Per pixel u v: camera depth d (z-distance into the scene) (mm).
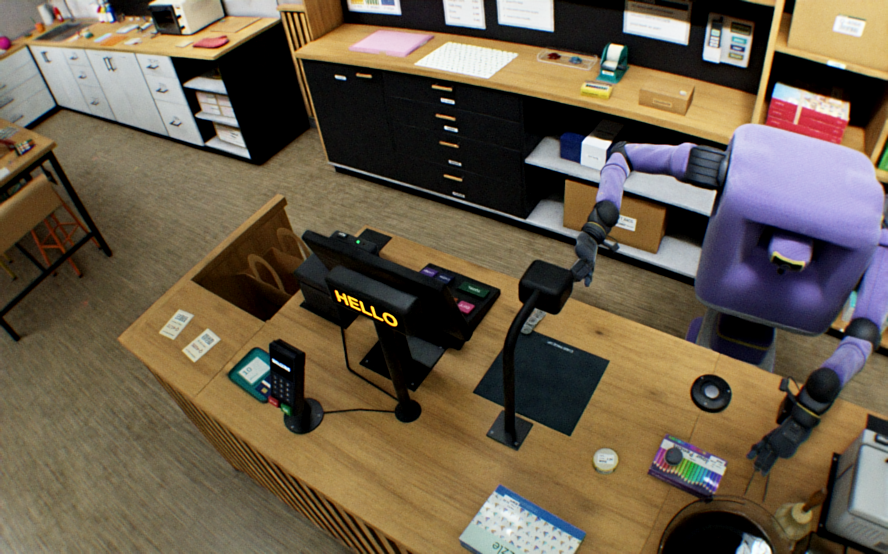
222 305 1593
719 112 2068
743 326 1577
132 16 4448
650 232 2563
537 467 1141
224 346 1480
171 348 1496
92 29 4484
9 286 3303
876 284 1076
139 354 1493
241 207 3519
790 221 1122
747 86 2147
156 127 4262
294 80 3822
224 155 4035
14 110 4992
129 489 2167
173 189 3808
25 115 5122
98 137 4718
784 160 1192
